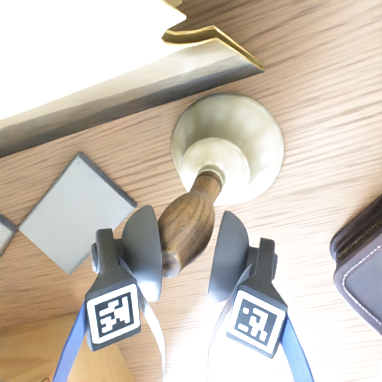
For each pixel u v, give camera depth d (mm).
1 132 231
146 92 238
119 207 345
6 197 378
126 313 153
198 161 263
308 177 312
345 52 276
